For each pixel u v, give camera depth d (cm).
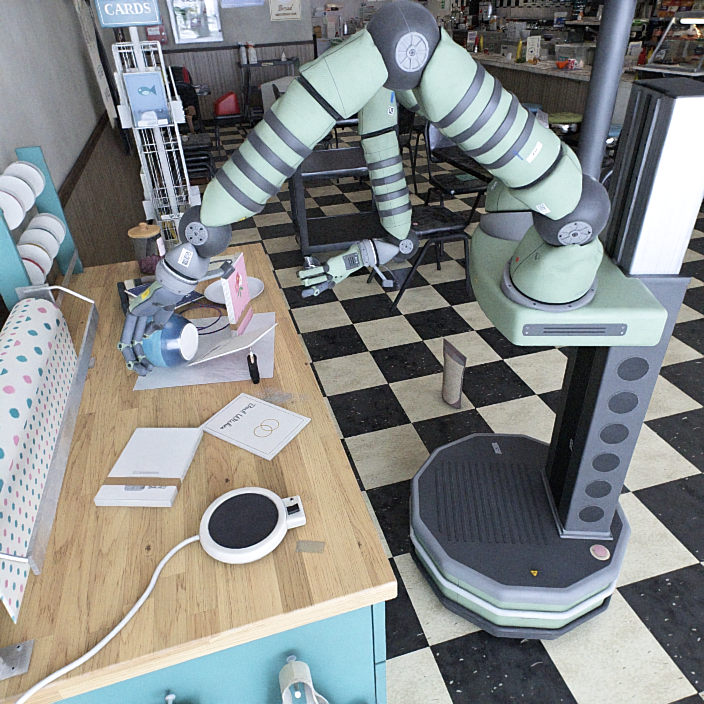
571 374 144.8
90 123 274.9
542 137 79.9
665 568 172.1
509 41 932.5
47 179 148.4
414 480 172.7
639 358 120.0
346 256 125.1
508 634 151.4
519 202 127.3
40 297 110.4
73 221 198.3
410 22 67.5
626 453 135.0
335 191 527.4
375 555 75.9
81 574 75.8
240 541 76.4
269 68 822.4
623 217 113.9
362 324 309.1
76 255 158.6
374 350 285.5
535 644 154.0
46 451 88.2
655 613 160.2
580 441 138.1
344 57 69.4
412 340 292.1
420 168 582.2
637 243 107.7
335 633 76.3
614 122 536.2
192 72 798.1
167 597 72.2
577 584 140.3
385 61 69.5
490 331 296.0
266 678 77.2
